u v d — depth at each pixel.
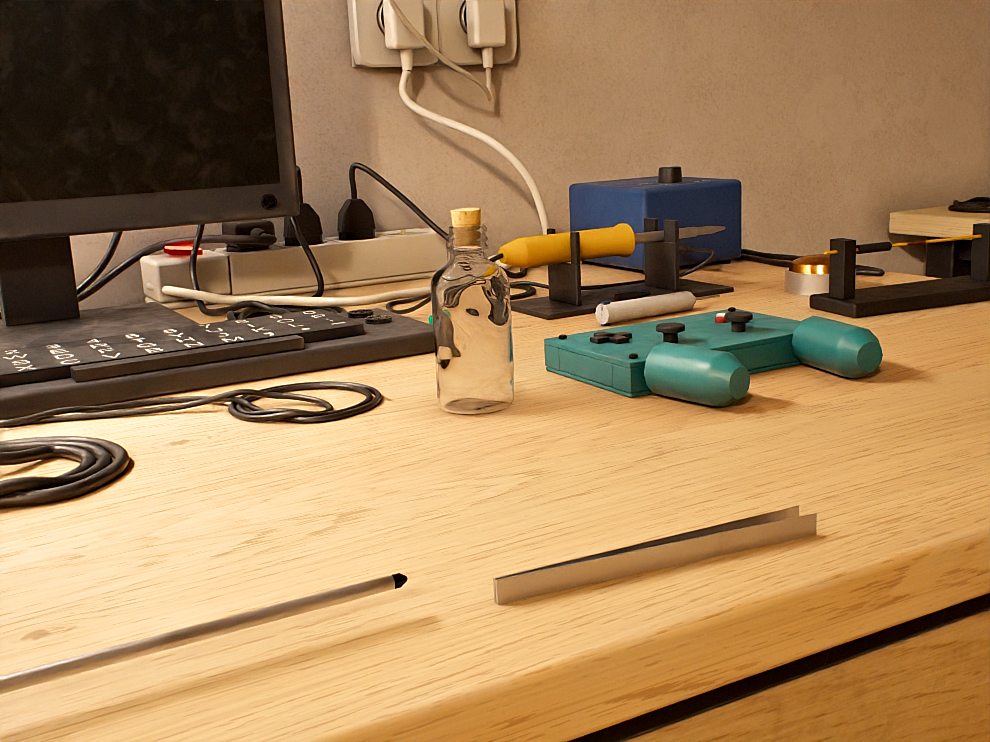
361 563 0.398
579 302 0.852
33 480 0.476
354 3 1.040
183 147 0.828
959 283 0.833
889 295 0.799
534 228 1.189
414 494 0.467
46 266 0.837
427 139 1.113
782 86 1.318
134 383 0.643
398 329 0.741
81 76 0.787
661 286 0.909
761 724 0.420
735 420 0.550
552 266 0.874
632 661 0.333
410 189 1.113
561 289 0.868
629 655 0.332
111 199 0.810
